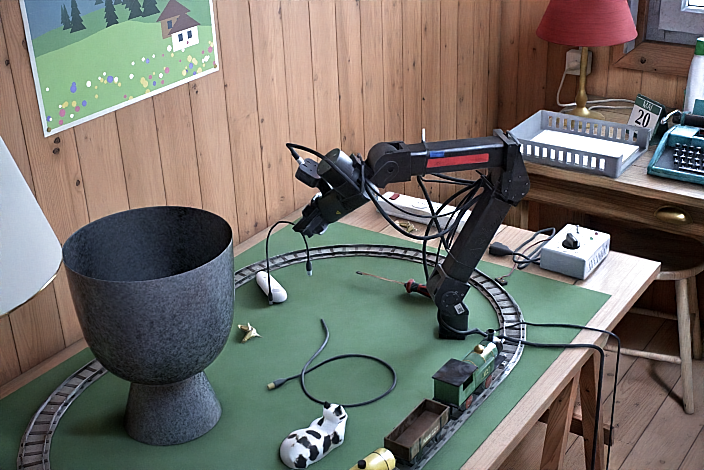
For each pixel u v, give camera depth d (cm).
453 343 200.6
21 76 181.0
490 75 341.4
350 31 265.1
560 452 220.7
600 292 217.1
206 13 217.2
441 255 233.1
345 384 188.9
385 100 288.0
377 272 228.9
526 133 292.9
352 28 265.5
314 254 235.8
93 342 163.3
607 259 231.2
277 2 236.8
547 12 292.2
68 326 204.6
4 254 121.5
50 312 199.5
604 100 322.5
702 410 295.3
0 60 176.5
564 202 280.6
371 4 270.5
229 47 226.3
